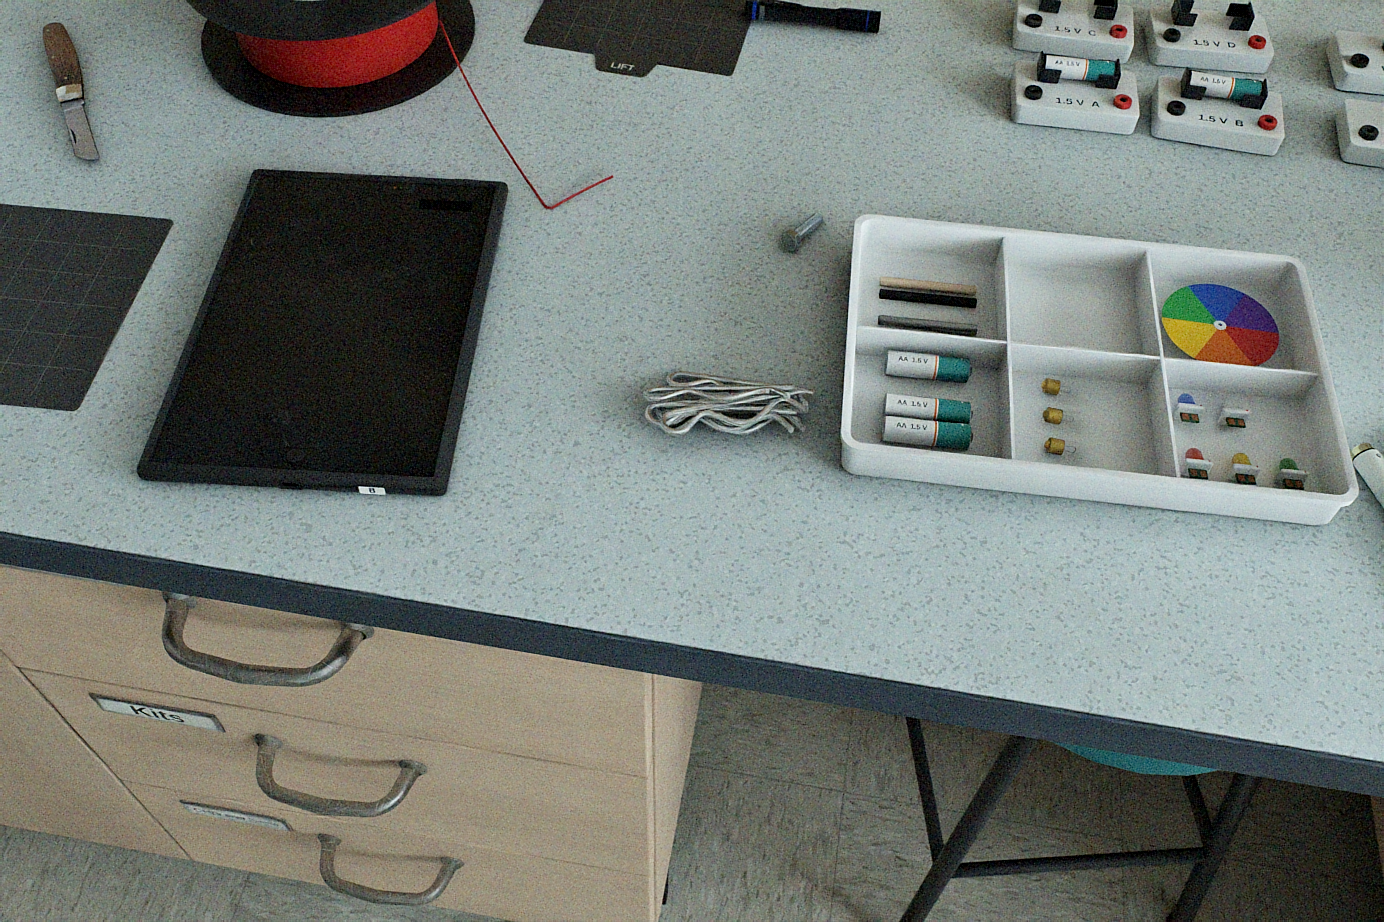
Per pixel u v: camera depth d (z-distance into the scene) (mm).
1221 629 641
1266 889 1322
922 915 1204
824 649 630
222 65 893
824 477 693
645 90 893
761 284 781
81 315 751
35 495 674
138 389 720
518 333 752
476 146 853
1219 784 1390
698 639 631
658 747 864
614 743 802
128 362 731
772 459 700
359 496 679
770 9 934
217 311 744
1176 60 917
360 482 672
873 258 793
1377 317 776
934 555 664
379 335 736
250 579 649
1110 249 770
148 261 780
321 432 692
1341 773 611
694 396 726
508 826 968
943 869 1136
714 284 780
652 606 642
